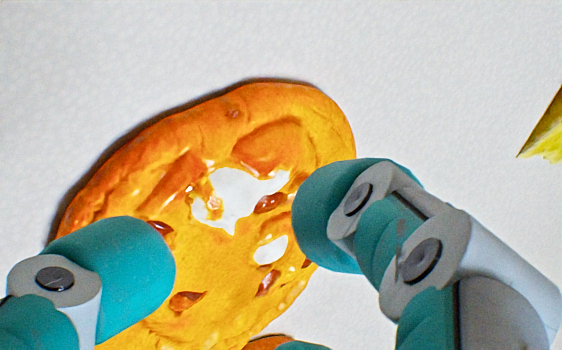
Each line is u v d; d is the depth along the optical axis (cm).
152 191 26.0
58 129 24.7
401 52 31.7
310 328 38.5
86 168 26.1
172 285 16.6
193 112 26.6
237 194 27.1
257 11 26.6
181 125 26.2
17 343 13.6
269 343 36.3
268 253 29.1
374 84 31.8
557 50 37.9
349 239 13.8
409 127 34.5
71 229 25.9
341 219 14.3
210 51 26.4
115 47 24.3
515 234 45.5
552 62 38.2
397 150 34.9
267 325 33.4
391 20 30.4
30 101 23.7
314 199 15.2
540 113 40.0
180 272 27.6
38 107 23.9
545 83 38.8
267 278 30.6
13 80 23.0
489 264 11.0
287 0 27.0
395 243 12.3
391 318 11.3
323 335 39.5
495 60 35.5
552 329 11.3
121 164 25.7
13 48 22.5
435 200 13.2
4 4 21.7
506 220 44.0
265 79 28.4
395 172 13.9
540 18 35.7
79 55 23.7
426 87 33.7
